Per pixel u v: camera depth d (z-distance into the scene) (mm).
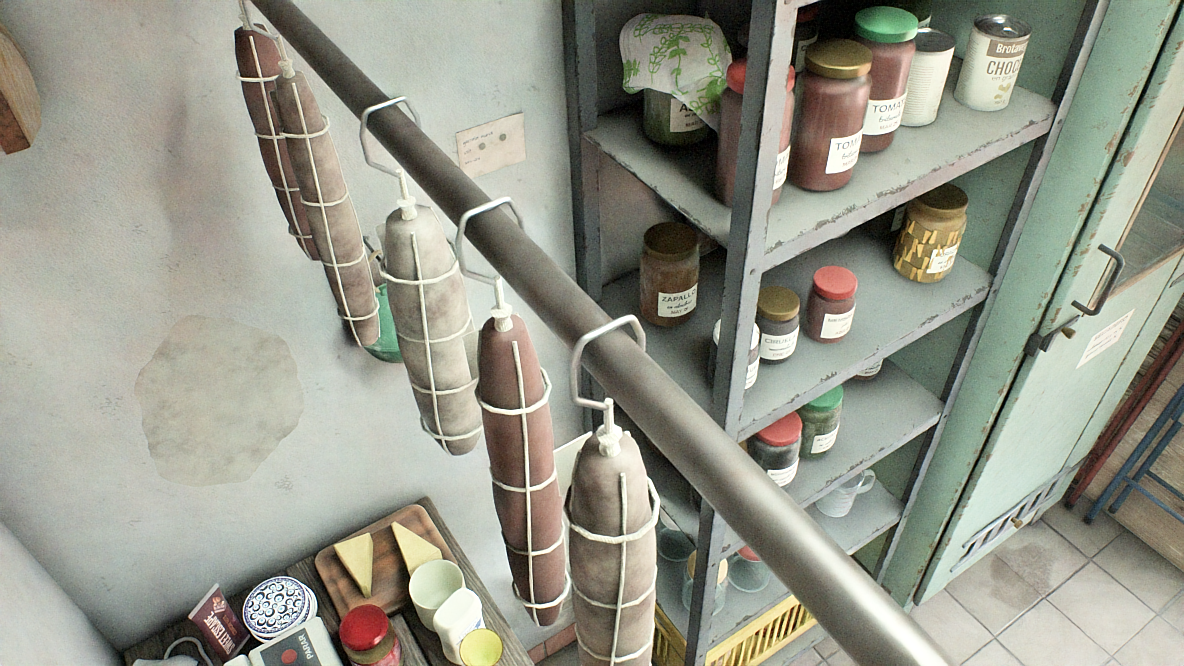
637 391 321
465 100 1095
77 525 1145
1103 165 1219
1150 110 1150
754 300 1026
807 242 1024
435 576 1338
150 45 853
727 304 1037
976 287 1399
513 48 1089
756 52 809
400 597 1354
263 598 1333
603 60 1178
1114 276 1331
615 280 1451
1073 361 1629
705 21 1075
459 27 1031
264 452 1254
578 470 399
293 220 861
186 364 1093
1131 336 1760
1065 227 1310
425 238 526
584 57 1115
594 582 435
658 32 1062
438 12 1004
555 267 375
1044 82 1243
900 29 1007
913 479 1817
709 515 1330
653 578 460
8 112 762
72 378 1017
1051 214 1322
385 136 467
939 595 2250
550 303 359
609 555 417
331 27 945
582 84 1139
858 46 980
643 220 1416
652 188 1087
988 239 1446
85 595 1224
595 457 390
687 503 1501
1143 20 1089
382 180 1097
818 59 960
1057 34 1196
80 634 1178
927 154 1116
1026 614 2198
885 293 1398
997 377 1552
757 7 783
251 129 963
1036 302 1413
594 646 487
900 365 1766
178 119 911
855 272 1439
